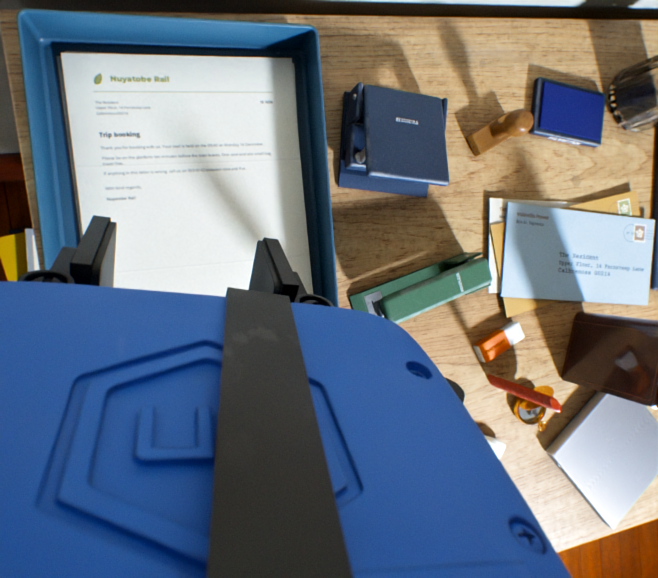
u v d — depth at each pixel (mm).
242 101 457
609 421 581
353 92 469
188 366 75
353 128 469
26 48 379
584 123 560
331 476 61
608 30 581
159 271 442
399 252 517
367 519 56
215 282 455
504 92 545
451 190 532
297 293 153
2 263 989
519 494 70
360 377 83
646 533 1610
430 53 519
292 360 78
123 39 428
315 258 488
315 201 484
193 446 61
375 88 461
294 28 431
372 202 507
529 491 574
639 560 1606
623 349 508
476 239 542
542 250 557
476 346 538
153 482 55
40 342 71
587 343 554
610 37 582
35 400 61
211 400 70
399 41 509
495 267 543
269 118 465
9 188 1072
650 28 598
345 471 63
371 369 87
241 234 461
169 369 72
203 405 68
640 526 1602
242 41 449
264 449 56
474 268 487
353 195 501
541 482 578
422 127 464
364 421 73
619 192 594
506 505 66
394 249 516
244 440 57
